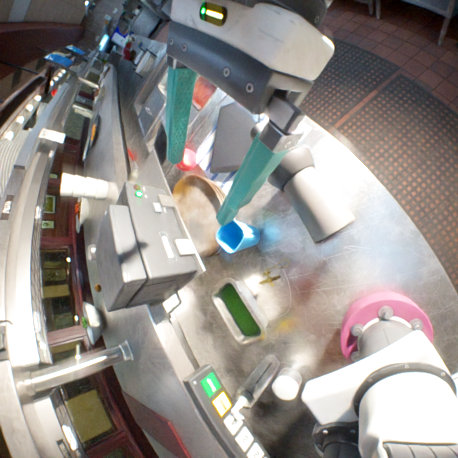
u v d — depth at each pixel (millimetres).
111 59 1135
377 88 841
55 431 154
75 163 2530
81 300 1527
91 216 704
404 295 235
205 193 469
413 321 191
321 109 1107
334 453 104
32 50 963
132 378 427
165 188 347
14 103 471
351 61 911
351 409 131
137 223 240
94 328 513
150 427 377
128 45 1847
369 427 81
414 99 700
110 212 216
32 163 397
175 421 283
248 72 51
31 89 603
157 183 370
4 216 250
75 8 1626
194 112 583
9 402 101
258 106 58
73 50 915
